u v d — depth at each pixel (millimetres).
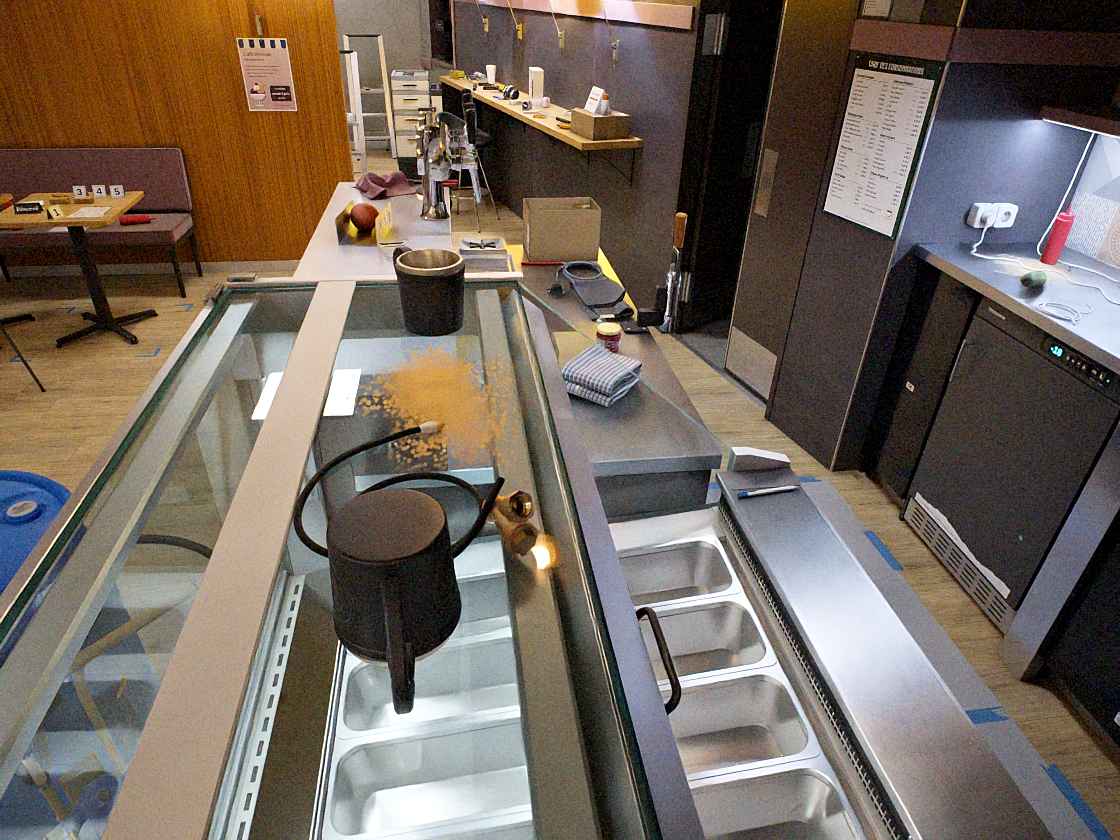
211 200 4800
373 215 1998
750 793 1050
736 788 1040
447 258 1028
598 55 4494
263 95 4508
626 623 608
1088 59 2331
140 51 4287
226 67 4398
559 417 875
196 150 4623
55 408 3437
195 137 4581
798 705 1127
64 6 4113
